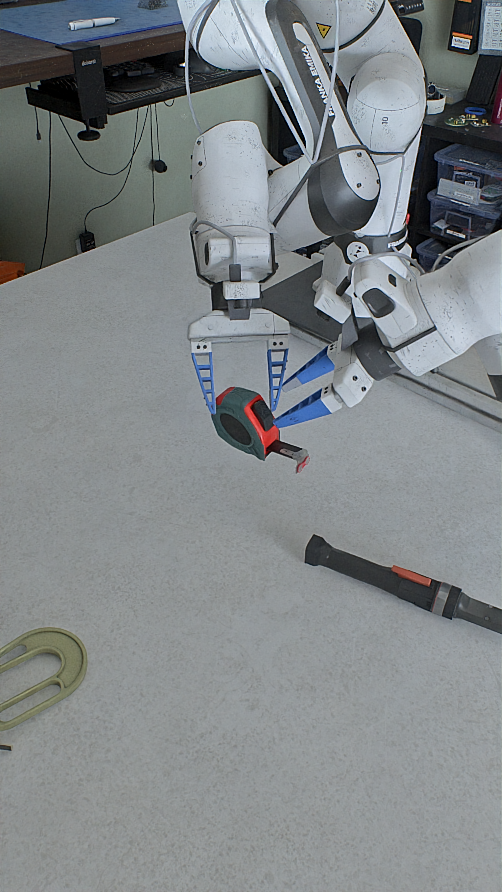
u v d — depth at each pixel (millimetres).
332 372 1188
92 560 872
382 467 1007
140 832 635
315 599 830
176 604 823
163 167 2663
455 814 650
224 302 802
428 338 690
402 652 777
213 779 671
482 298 660
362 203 798
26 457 1017
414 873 613
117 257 1507
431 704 731
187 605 822
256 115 3021
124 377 1171
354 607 822
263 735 704
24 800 656
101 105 1566
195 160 816
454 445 1046
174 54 1792
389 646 783
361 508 945
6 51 1466
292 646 781
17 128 2257
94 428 1068
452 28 2701
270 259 805
